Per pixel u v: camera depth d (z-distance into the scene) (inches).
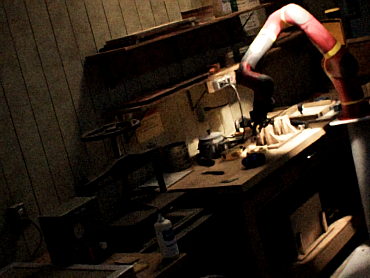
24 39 131.27
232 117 185.09
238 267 155.78
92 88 144.70
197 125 172.27
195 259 166.23
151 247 122.53
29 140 129.93
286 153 146.46
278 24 147.33
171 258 108.55
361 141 157.54
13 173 126.14
